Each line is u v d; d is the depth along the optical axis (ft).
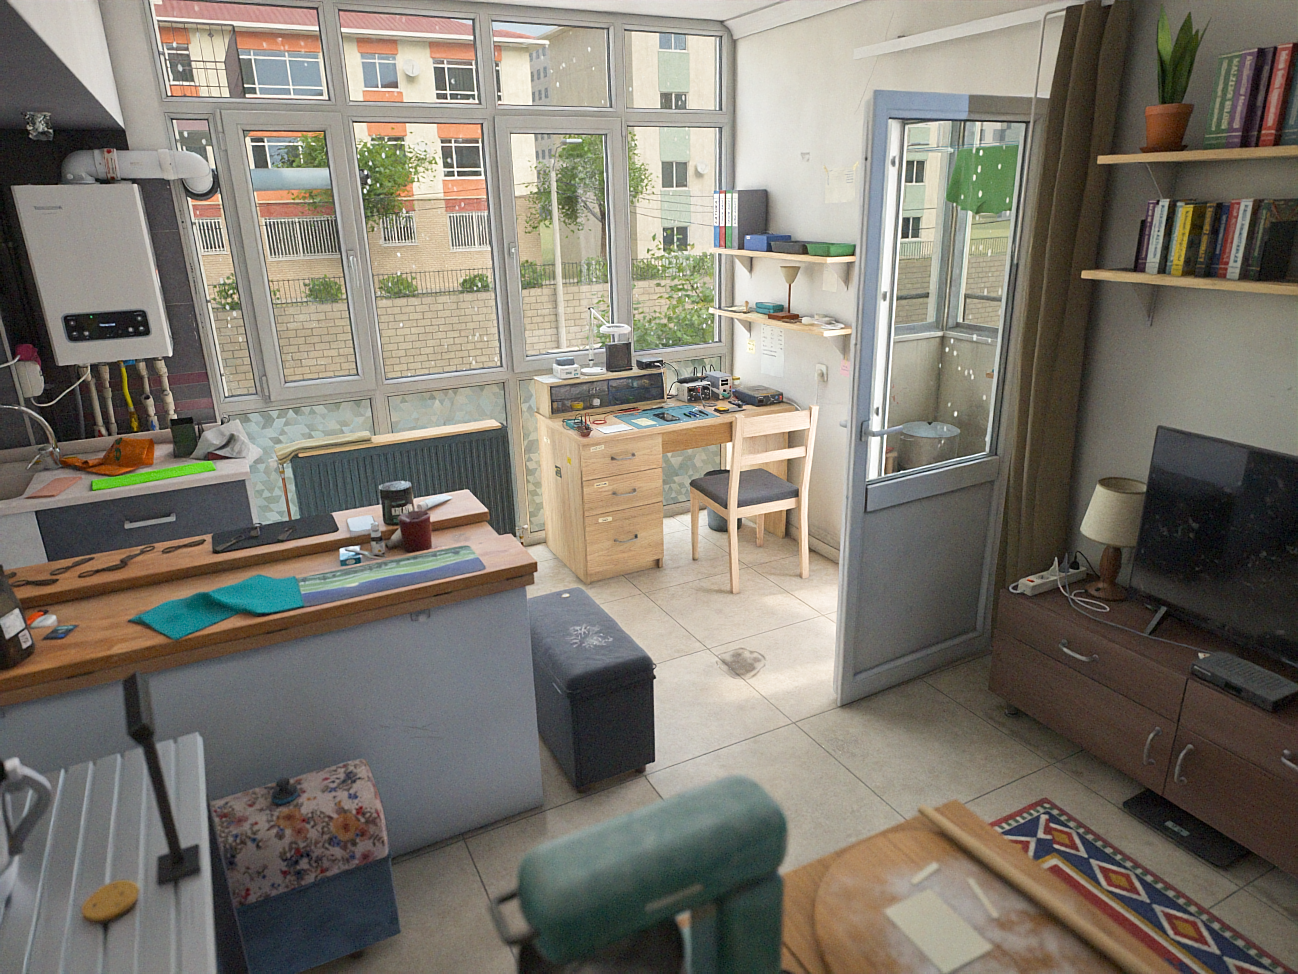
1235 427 8.207
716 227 14.677
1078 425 9.729
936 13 10.520
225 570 7.989
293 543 8.297
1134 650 8.212
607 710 8.594
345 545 8.442
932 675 10.869
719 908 3.276
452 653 7.733
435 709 7.814
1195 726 7.734
